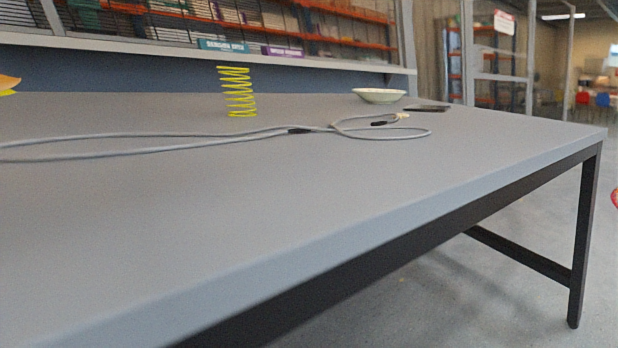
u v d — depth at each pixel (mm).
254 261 151
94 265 138
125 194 209
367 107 795
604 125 6032
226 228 177
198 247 157
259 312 164
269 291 159
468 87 2349
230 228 177
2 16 781
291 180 258
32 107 467
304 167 293
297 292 179
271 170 278
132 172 248
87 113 456
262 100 768
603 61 8795
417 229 255
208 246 159
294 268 168
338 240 187
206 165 277
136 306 119
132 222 176
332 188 247
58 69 834
